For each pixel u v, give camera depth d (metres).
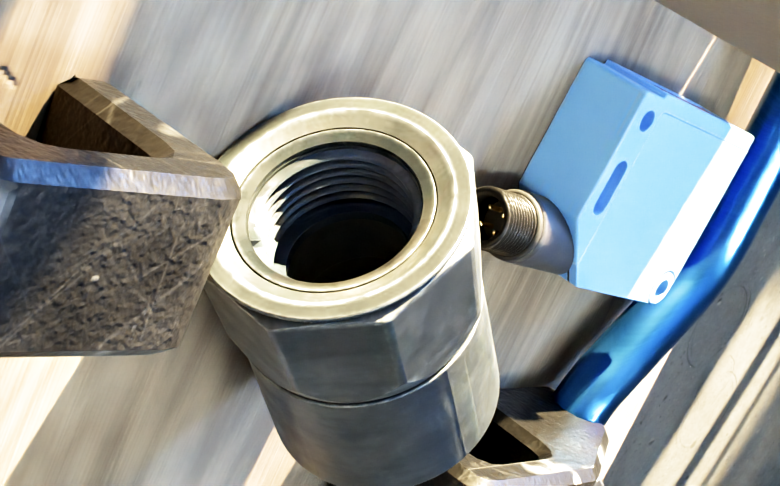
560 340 0.365
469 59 0.288
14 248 0.185
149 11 0.229
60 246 0.190
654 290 0.349
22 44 0.216
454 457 0.271
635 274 0.339
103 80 0.230
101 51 0.227
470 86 0.293
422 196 0.246
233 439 0.296
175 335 0.214
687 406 2.547
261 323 0.235
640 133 0.312
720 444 2.732
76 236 0.191
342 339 0.236
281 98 0.258
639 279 0.342
